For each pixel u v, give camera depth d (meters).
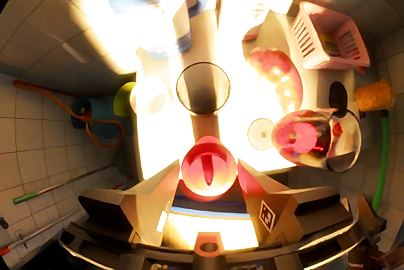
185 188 1.160
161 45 0.228
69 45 0.266
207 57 0.279
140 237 0.054
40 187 0.353
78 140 0.661
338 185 0.550
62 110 0.538
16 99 0.252
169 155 0.286
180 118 0.283
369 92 0.215
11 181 0.209
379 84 0.182
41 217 0.309
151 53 0.251
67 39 0.238
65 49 0.272
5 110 0.202
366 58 0.190
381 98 0.179
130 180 1.104
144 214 0.061
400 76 0.179
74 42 0.264
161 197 0.082
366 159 0.380
